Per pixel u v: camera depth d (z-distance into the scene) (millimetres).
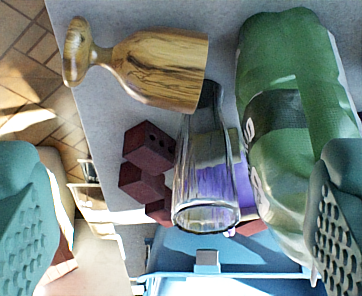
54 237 100
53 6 478
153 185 719
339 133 350
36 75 1523
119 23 497
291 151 347
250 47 449
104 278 2116
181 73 444
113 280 2110
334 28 503
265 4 476
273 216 404
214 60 544
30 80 1543
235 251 870
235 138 643
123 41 466
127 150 632
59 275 2085
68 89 1582
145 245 1036
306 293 1102
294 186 339
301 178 329
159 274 813
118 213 896
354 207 80
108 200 849
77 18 453
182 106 469
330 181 89
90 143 691
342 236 78
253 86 416
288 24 460
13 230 78
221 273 817
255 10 483
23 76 1527
